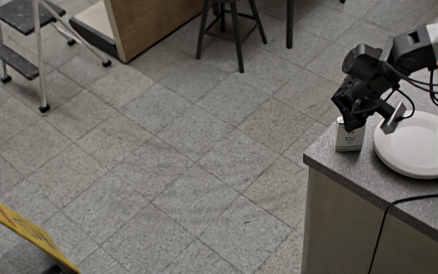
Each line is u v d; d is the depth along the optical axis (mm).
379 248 1344
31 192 2477
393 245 1293
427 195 1202
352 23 3215
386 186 1236
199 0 3321
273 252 2152
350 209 1331
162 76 3002
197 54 3058
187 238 2232
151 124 2734
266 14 3355
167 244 2219
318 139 1357
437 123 1324
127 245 2231
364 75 1086
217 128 2676
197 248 2194
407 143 1303
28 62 2802
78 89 2980
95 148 2645
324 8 3351
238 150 2560
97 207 2384
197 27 3315
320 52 3041
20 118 2847
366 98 1150
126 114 2803
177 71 3023
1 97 2984
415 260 1266
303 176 2416
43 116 2843
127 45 3017
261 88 2863
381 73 1073
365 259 1424
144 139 2662
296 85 2858
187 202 2364
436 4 3285
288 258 2128
